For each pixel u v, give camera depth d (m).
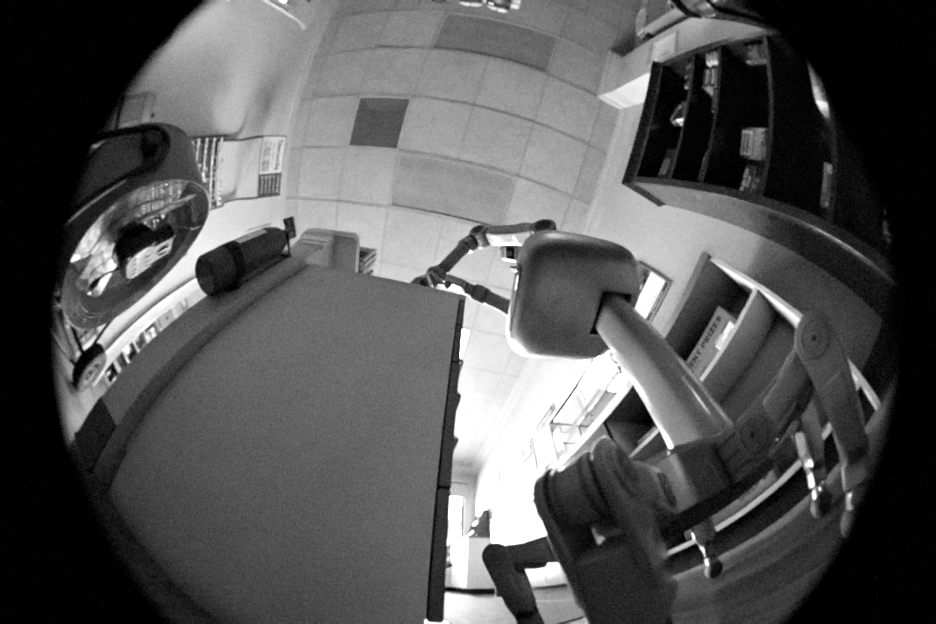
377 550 0.190
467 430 4.185
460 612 0.593
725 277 0.680
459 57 1.382
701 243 0.975
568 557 0.103
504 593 0.252
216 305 0.364
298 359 0.385
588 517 0.112
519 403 3.491
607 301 0.764
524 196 2.209
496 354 3.260
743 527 0.257
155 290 0.712
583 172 2.035
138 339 1.547
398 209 2.269
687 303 0.757
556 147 1.913
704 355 0.703
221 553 0.087
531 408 3.033
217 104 0.566
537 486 0.143
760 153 0.351
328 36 0.976
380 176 2.069
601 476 0.112
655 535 0.087
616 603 0.066
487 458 4.342
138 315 0.552
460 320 0.661
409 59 1.361
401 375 0.438
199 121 0.505
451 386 0.452
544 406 2.693
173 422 0.162
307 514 0.192
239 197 1.427
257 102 0.975
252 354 0.348
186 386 0.220
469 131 1.856
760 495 0.256
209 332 0.322
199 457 0.160
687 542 0.411
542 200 2.223
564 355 0.916
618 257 0.708
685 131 0.699
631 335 0.613
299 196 2.081
